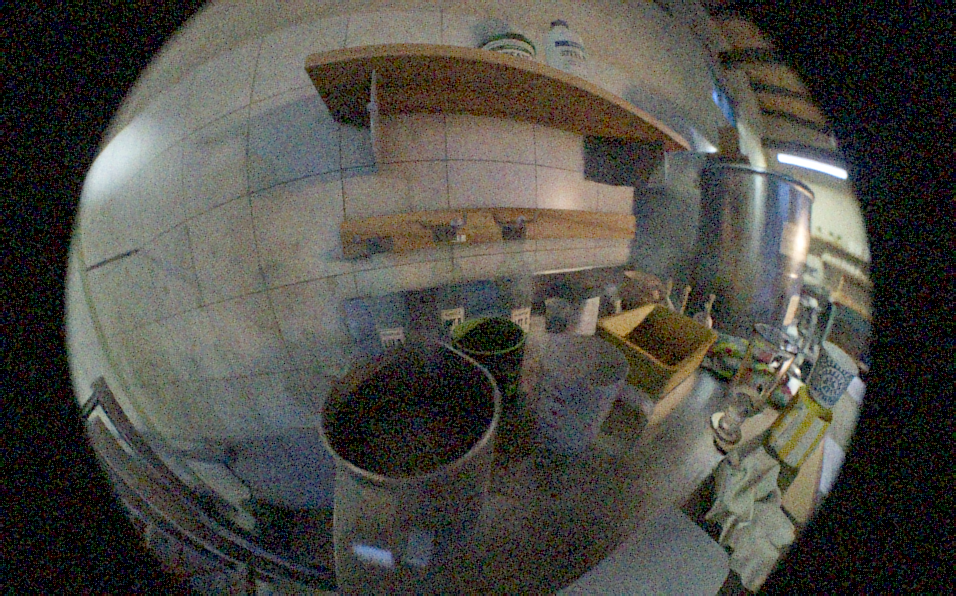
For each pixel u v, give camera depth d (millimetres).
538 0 250
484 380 157
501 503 172
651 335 406
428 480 87
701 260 540
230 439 441
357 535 63
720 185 380
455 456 224
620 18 288
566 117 353
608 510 144
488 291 512
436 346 194
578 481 182
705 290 523
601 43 339
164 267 240
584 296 610
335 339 462
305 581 173
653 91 439
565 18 288
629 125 321
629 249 635
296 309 411
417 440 219
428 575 107
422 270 470
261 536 374
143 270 202
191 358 332
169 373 303
